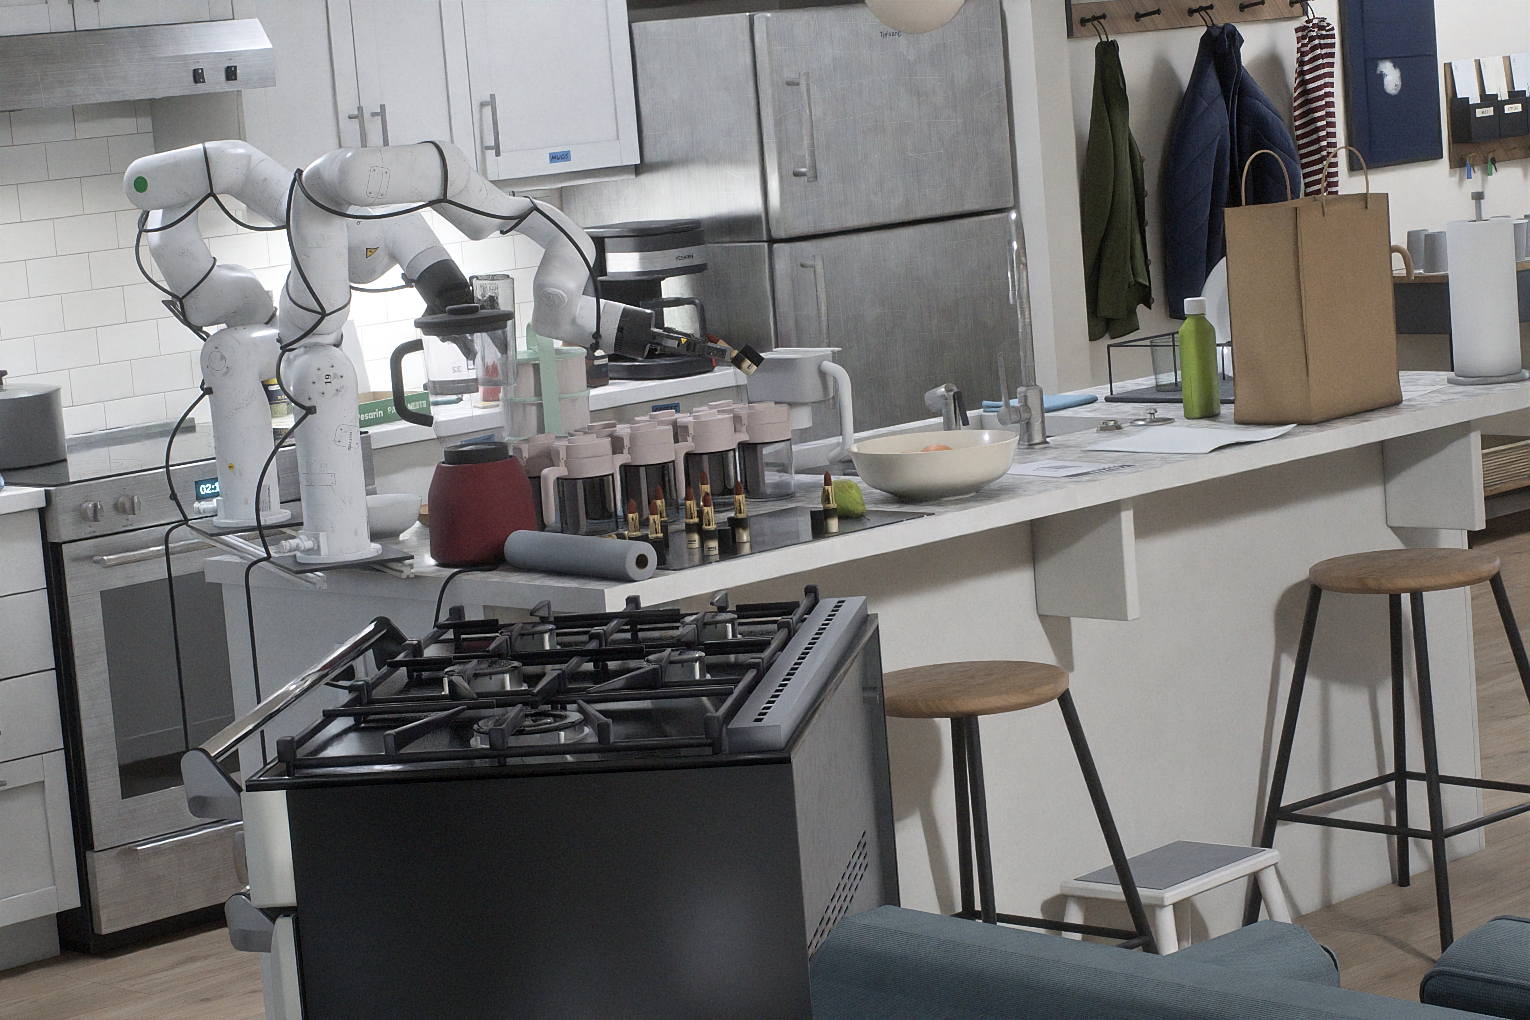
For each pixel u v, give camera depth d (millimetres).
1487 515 11434
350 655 4784
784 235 8270
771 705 4180
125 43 7435
